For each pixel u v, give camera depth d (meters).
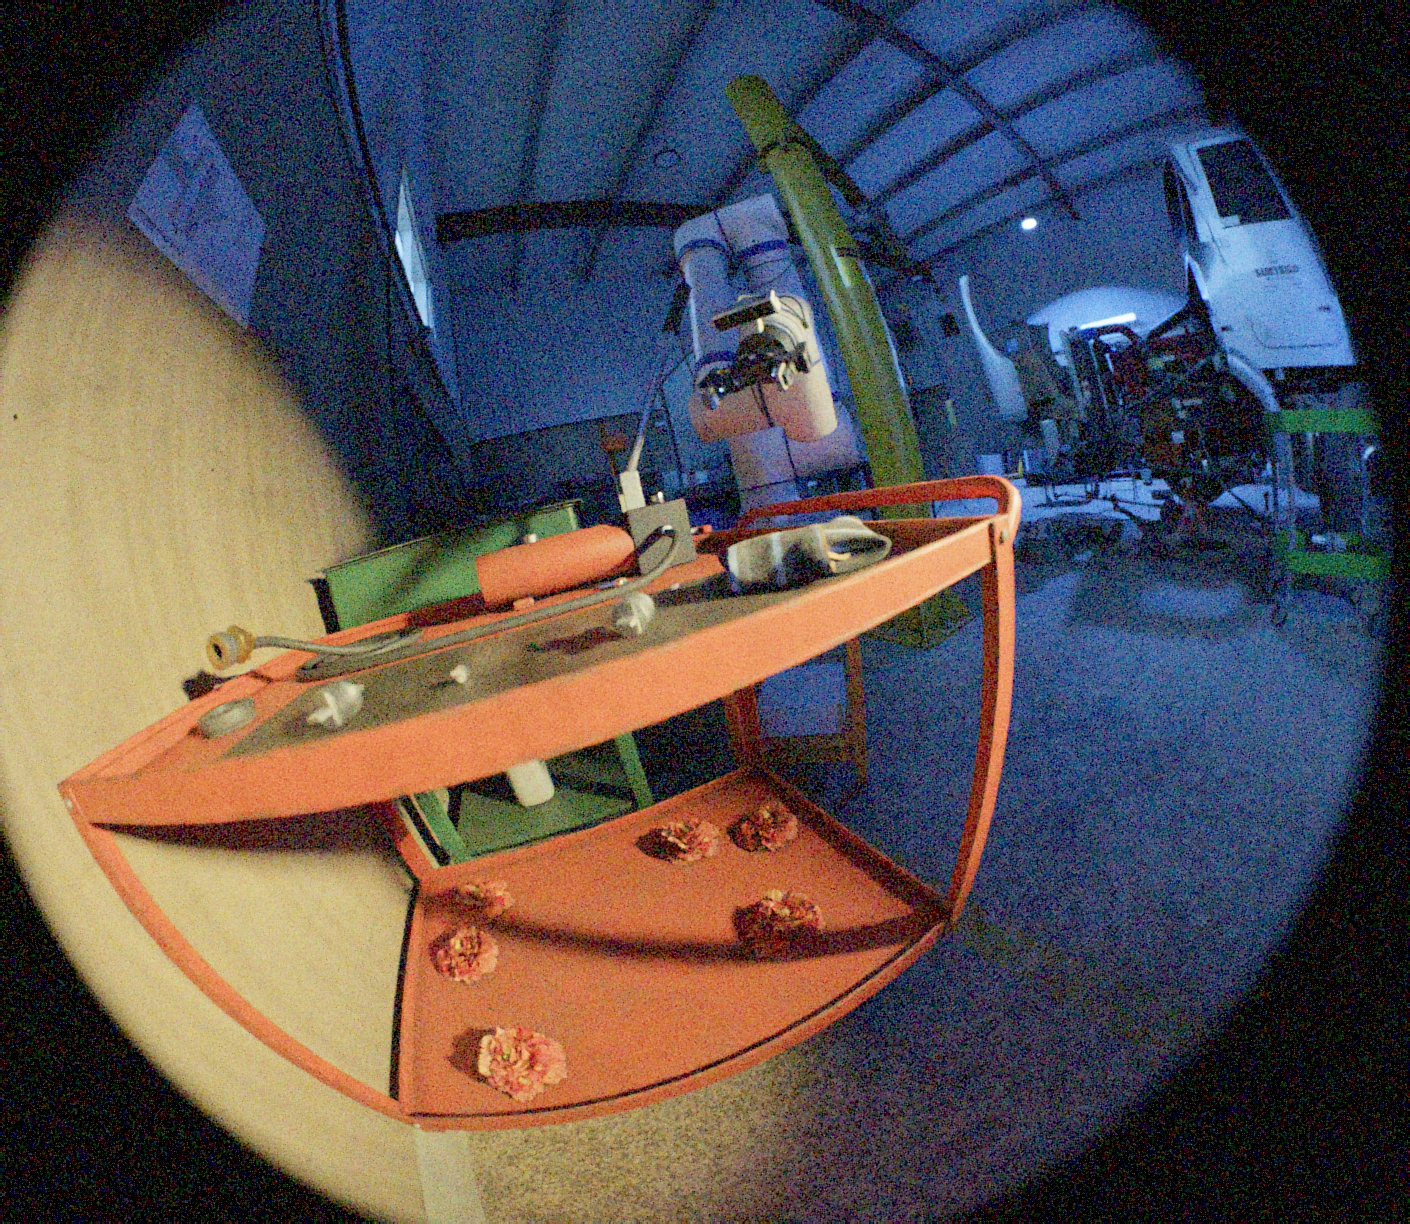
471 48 1.238
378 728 0.140
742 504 1.105
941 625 1.788
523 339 5.935
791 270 0.803
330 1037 0.140
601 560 0.625
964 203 4.173
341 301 0.906
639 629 0.308
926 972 0.392
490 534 0.769
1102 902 0.300
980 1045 0.198
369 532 1.099
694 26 1.464
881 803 0.887
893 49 1.438
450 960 0.414
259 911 0.197
